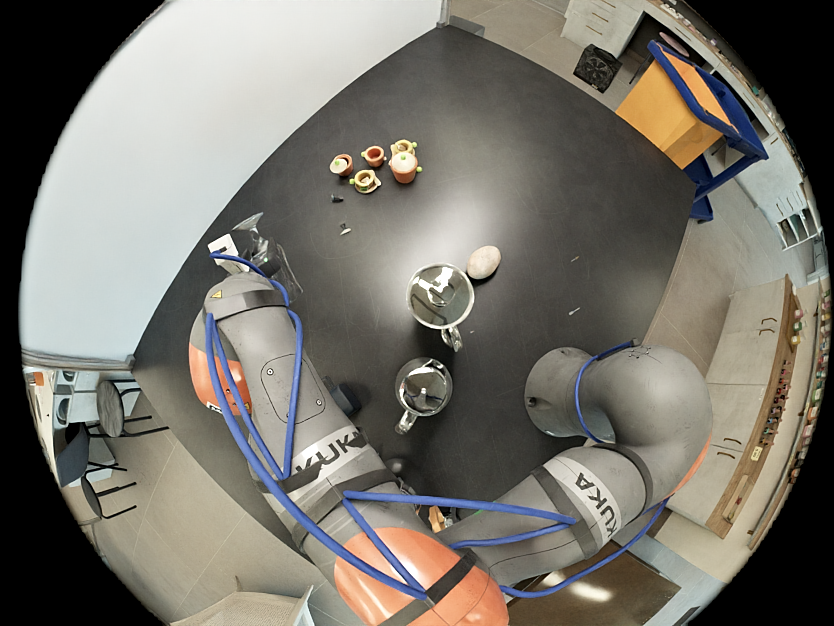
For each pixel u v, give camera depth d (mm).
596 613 841
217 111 550
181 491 1320
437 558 202
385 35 797
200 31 330
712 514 760
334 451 264
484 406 724
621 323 757
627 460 289
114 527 1194
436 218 794
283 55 579
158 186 537
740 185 1687
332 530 212
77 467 740
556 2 2024
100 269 481
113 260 513
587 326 755
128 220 503
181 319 748
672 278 1542
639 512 261
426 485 694
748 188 1586
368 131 838
